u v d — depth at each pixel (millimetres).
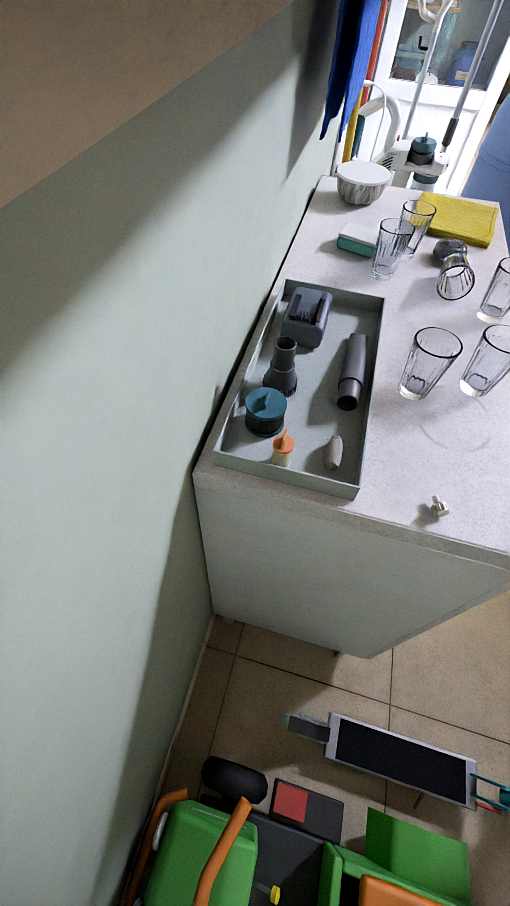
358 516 516
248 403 555
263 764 1074
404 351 712
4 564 220
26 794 316
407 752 1043
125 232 256
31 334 197
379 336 678
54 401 227
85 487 284
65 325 221
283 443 498
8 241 172
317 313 664
